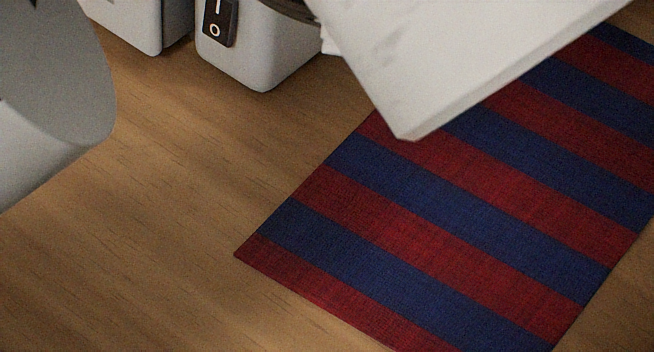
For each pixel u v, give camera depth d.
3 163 0.268
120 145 0.697
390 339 0.633
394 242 0.666
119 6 0.705
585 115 0.722
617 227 0.678
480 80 0.236
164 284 0.648
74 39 0.300
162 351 0.626
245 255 0.658
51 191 0.678
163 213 0.673
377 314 0.641
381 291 0.649
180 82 0.725
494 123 0.715
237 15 0.687
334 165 0.693
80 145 0.275
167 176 0.687
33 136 0.265
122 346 0.626
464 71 0.237
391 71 0.246
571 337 0.641
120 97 0.717
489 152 0.703
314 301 0.644
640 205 0.687
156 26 0.700
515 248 0.668
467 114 0.718
